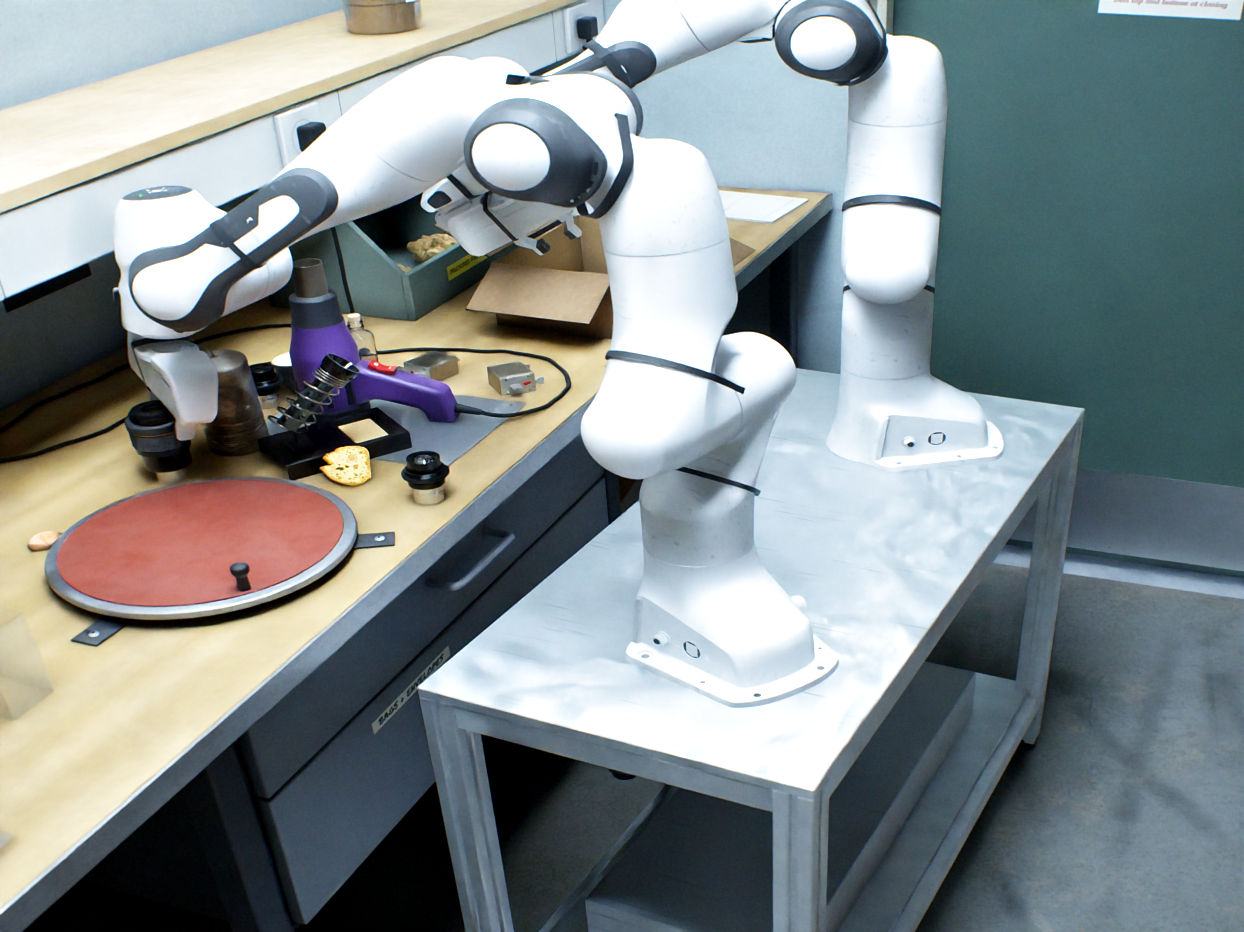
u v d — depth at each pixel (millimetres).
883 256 1743
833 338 2813
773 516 1851
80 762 1225
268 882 1481
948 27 2501
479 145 1258
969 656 2708
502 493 1676
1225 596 2852
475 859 1679
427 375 1912
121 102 1812
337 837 1577
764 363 1451
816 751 1422
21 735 1263
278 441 1727
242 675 1333
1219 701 2549
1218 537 2860
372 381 1784
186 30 2102
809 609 1652
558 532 1949
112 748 1241
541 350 2012
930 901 2008
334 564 1473
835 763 1411
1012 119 2550
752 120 2623
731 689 1507
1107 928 2079
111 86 1906
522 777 2447
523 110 1243
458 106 1313
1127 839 2245
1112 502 2902
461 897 1737
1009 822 2293
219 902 1565
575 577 1737
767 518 1847
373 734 1606
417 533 1560
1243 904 2108
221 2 2156
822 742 1434
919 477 1929
